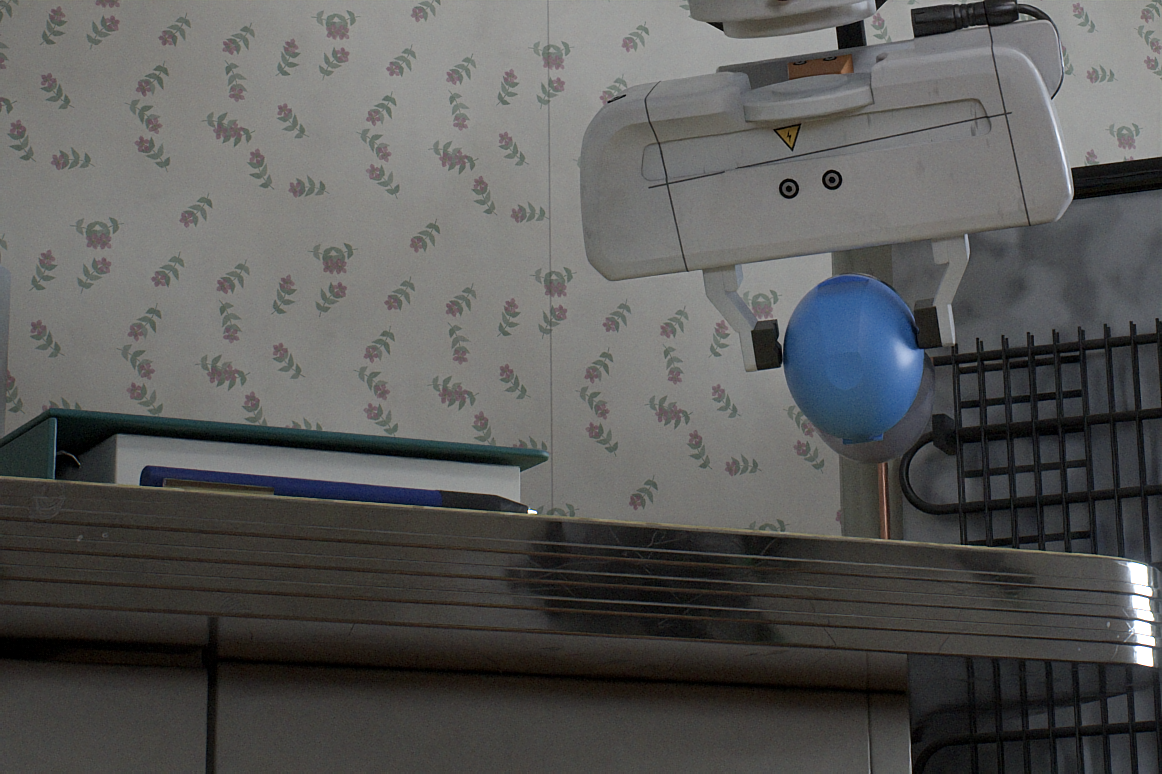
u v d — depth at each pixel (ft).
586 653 3.796
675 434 6.591
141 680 3.699
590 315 6.579
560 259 6.584
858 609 3.851
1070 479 5.021
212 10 6.385
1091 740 4.895
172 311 6.166
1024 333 5.113
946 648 3.892
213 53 6.360
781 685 4.084
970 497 5.065
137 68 6.276
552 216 6.604
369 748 3.815
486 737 3.887
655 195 4.523
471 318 6.453
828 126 4.496
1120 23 7.432
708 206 4.517
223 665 3.762
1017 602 3.952
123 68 6.263
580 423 6.498
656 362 6.618
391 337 6.361
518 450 3.889
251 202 6.306
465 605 3.618
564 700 3.948
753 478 6.645
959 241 4.513
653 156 4.525
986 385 5.109
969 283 5.167
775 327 4.594
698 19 4.478
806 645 3.806
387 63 6.531
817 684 4.084
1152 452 4.991
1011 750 4.930
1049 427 5.007
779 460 6.686
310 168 6.385
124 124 6.230
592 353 6.556
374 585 3.577
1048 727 4.867
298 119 6.404
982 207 4.478
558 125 6.672
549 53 6.711
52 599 3.406
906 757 4.144
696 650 3.797
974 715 4.399
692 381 6.644
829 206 4.500
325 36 6.484
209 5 6.385
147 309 6.144
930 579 3.906
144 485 3.545
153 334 6.135
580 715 3.952
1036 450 5.052
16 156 6.111
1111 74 7.378
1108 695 4.250
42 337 6.033
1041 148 4.460
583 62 6.743
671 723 4.005
